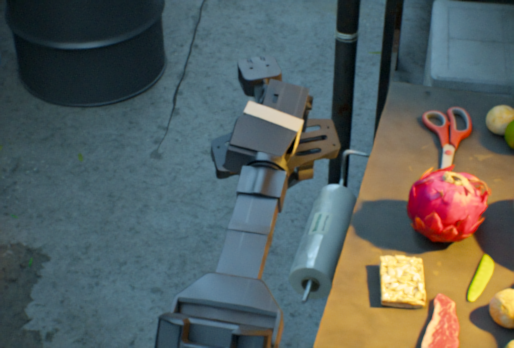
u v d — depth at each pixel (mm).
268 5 3384
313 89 2996
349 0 1977
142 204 2591
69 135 2822
